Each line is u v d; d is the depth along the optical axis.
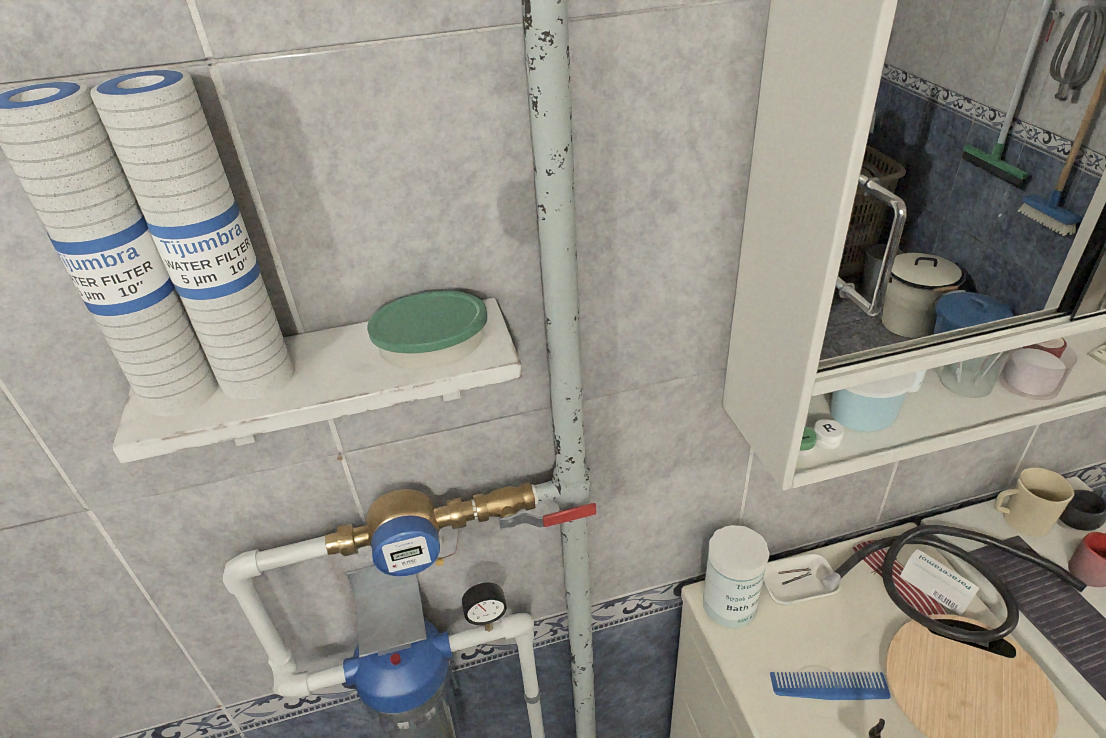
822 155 0.586
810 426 0.845
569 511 0.792
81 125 0.459
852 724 0.919
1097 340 0.948
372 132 0.588
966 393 0.878
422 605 0.967
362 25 0.540
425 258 0.667
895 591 1.032
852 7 0.515
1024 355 0.876
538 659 1.127
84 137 0.463
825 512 1.105
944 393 0.880
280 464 0.761
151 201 0.490
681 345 0.819
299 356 0.646
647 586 1.090
